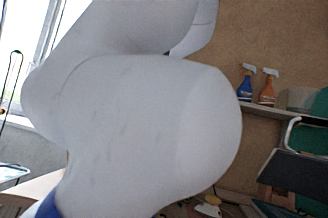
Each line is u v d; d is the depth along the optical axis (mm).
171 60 130
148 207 129
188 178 107
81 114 132
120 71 128
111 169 116
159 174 108
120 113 114
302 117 686
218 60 1124
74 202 125
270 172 723
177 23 198
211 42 1140
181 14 192
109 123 116
